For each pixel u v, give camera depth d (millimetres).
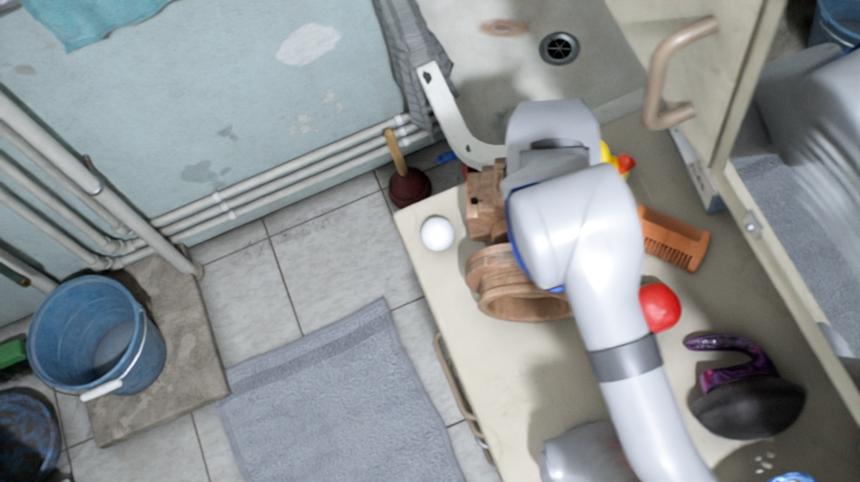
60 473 2026
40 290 1976
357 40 1744
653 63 511
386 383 1984
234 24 1576
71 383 1898
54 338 1941
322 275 2116
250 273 2145
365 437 1947
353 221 2157
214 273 2159
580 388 1049
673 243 1090
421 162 2191
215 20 1550
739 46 482
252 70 1704
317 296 2097
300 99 1842
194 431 2017
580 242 527
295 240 2161
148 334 1928
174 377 2030
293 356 2041
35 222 1756
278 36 1647
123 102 1645
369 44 1769
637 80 1455
